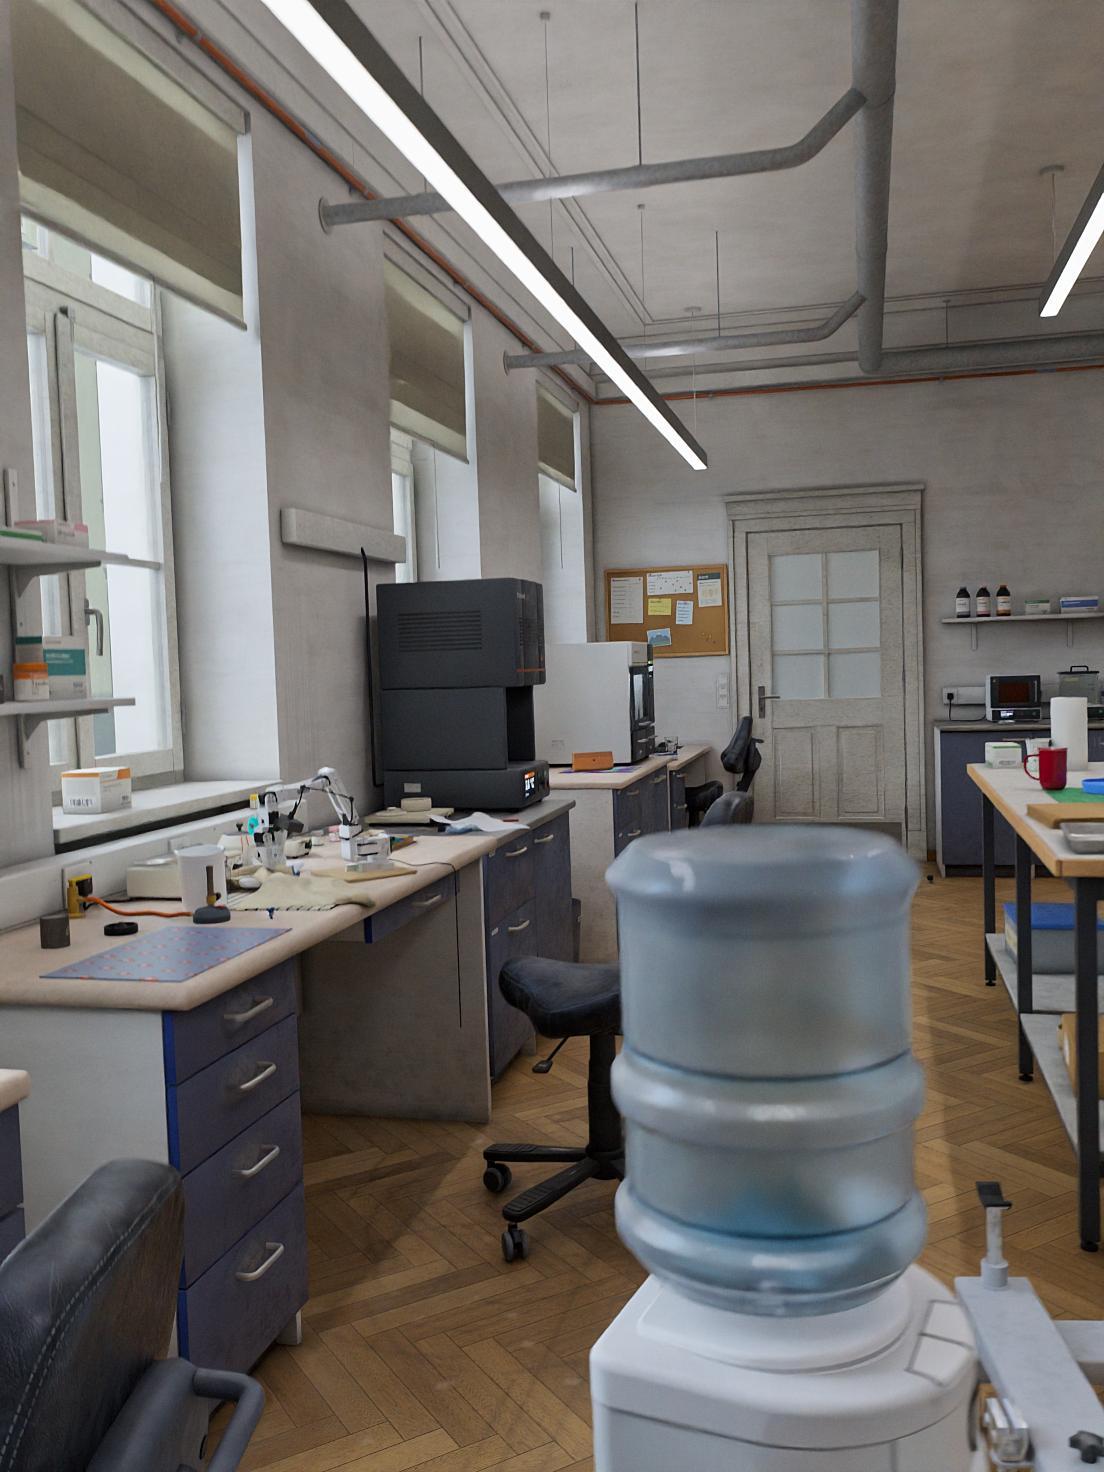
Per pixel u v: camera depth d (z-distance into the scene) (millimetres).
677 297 7173
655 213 5817
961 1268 2677
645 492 8228
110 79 3091
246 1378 842
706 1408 880
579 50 4249
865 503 7883
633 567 8275
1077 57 4417
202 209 3513
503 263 6218
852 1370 898
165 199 3326
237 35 3533
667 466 8185
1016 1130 3437
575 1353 2396
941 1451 888
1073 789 3920
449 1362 2379
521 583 4368
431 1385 2305
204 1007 2094
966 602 7637
